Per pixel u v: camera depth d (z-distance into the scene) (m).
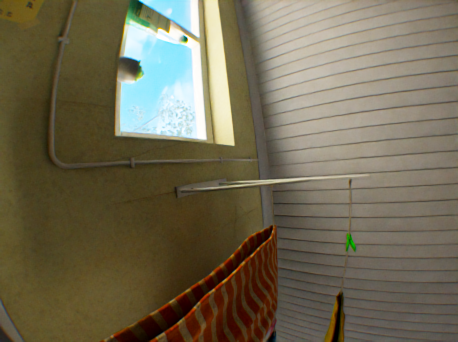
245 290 0.260
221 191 0.507
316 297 0.636
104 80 0.229
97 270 0.205
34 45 0.120
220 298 0.196
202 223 0.429
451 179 0.303
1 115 0.103
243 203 0.612
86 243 0.199
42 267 0.137
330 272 0.598
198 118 0.622
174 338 0.126
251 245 0.343
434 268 0.330
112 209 0.244
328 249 0.605
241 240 0.586
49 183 0.162
